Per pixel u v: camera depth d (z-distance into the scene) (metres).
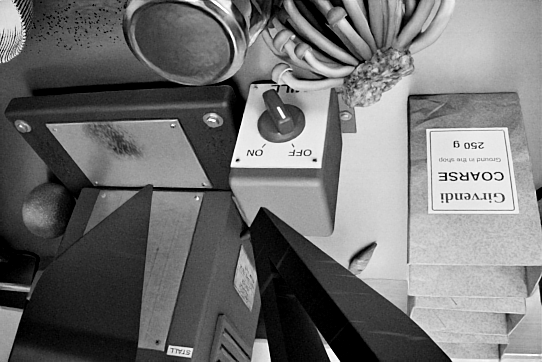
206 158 0.460
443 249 0.320
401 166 0.482
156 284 0.447
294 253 0.136
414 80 0.389
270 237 0.150
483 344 0.477
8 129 0.528
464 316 0.421
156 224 0.485
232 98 0.405
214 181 0.490
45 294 0.082
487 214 0.326
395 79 0.298
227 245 0.480
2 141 0.551
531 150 0.433
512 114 0.368
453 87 0.388
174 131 0.428
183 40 0.249
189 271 0.451
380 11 0.262
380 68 0.279
